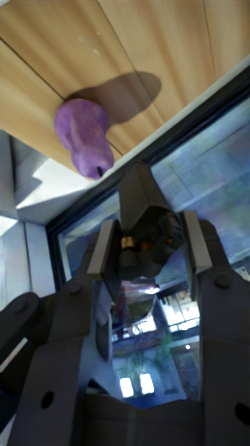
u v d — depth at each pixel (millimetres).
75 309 59
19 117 311
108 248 80
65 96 304
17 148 943
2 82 268
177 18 266
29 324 61
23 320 60
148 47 283
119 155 445
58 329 55
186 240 74
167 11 257
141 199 98
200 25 281
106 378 58
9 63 253
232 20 288
